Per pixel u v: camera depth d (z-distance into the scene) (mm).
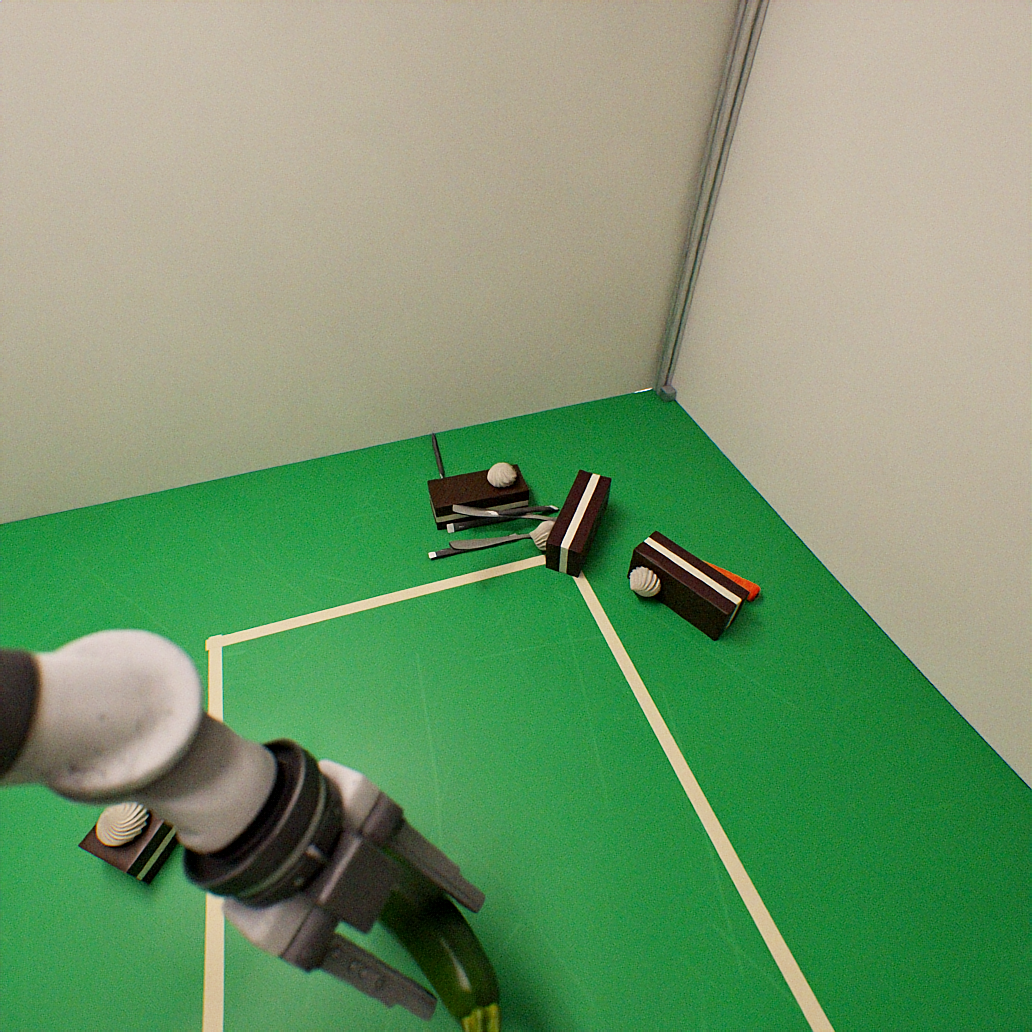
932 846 504
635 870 496
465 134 619
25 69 500
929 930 466
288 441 826
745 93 651
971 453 507
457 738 576
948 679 580
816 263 611
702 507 772
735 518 758
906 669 611
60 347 654
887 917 471
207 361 712
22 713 195
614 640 643
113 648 235
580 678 614
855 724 574
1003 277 455
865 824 515
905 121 498
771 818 520
